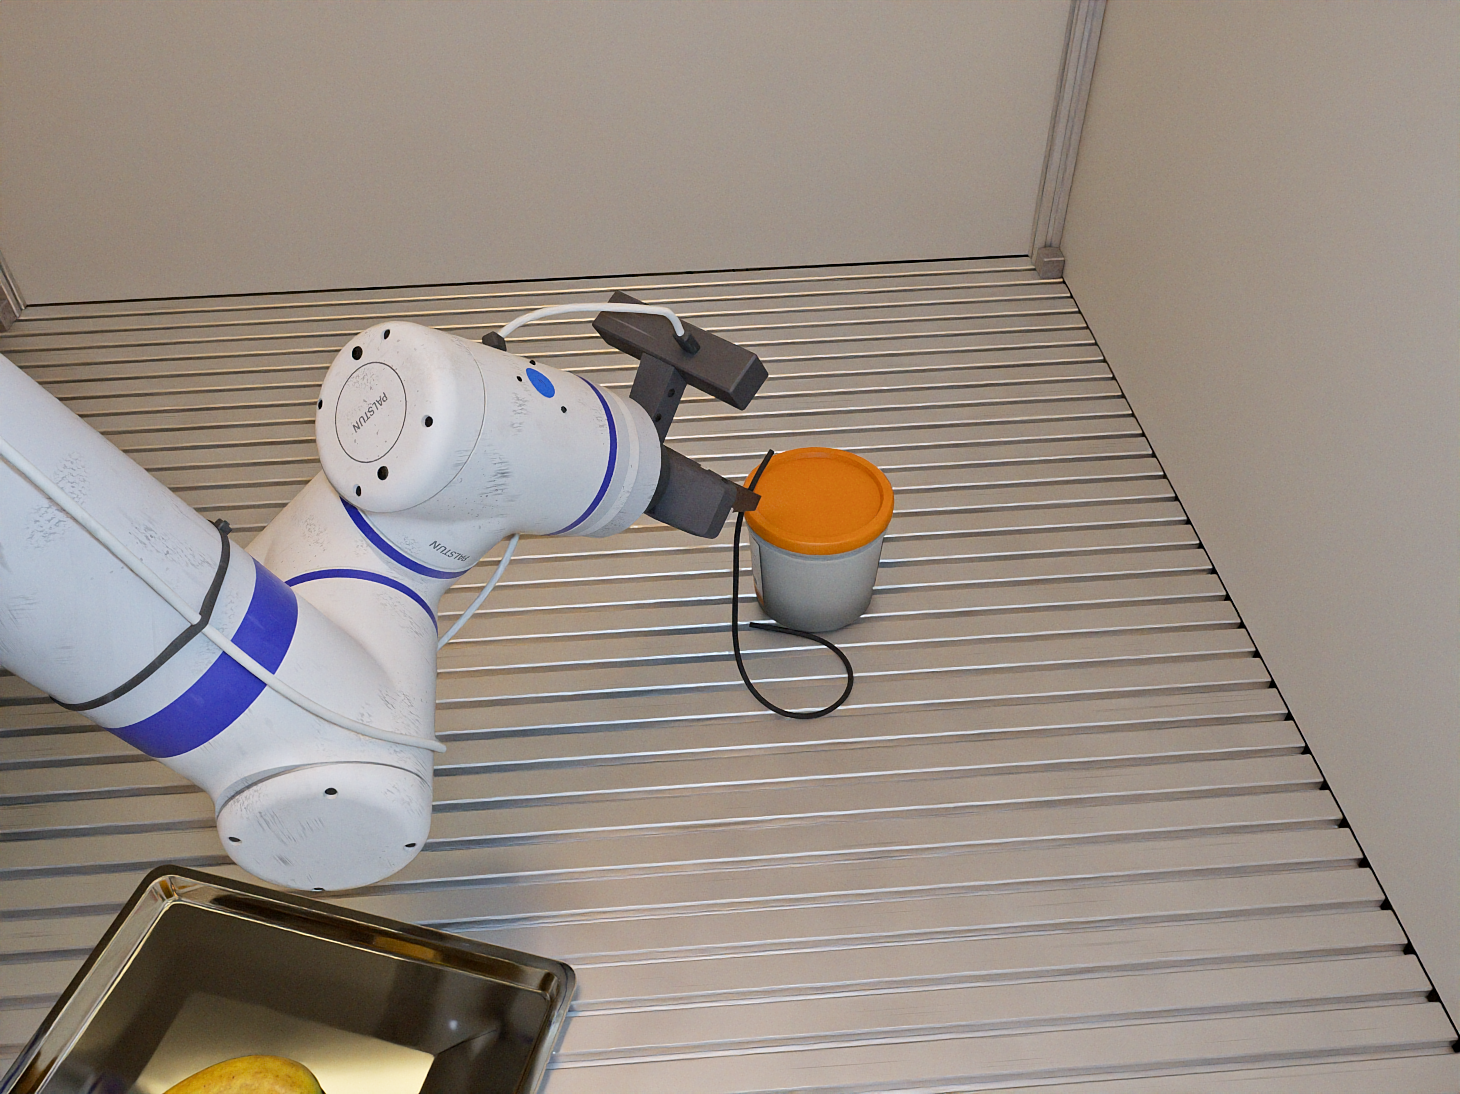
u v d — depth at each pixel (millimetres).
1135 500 1165
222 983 809
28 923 847
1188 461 1132
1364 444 839
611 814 906
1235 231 1011
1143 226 1206
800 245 1474
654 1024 786
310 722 545
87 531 463
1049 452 1215
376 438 596
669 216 1435
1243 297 1004
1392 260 794
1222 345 1048
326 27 1259
